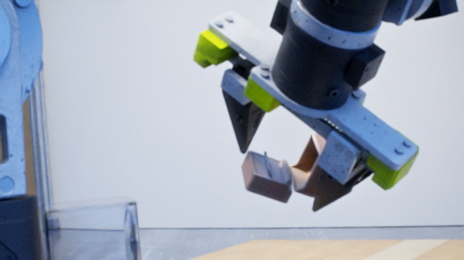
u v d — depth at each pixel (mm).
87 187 1269
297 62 519
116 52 1219
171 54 1166
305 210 1072
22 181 331
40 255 340
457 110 954
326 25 495
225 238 1038
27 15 345
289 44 521
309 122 550
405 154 526
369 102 1014
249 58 562
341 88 527
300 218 1077
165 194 1190
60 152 1294
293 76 526
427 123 976
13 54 329
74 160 1279
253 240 973
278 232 1052
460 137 955
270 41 576
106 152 1243
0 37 324
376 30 506
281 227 1093
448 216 970
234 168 1125
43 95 1299
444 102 962
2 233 324
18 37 330
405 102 988
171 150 1178
